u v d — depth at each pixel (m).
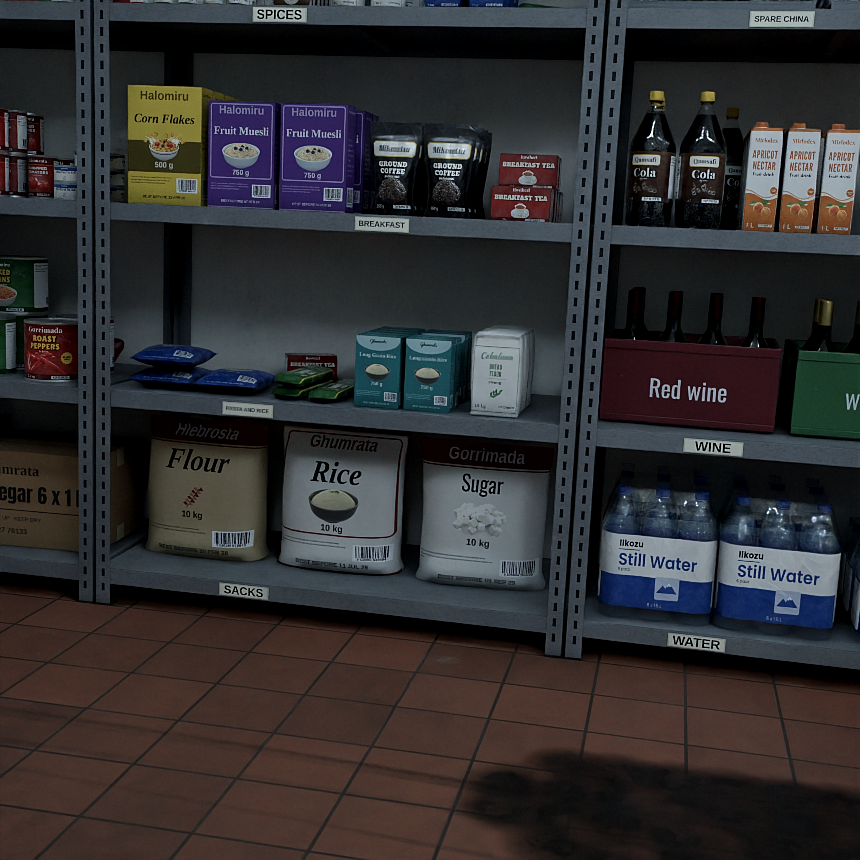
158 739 2.283
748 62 2.989
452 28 2.863
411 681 2.625
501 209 2.718
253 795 2.080
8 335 3.095
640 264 3.120
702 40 2.880
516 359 2.766
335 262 3.291
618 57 2.570
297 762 2.212
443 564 2.988
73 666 2.626
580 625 2.785
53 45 3.355
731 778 2.231
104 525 3.003
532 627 2.813
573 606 2.781
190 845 1.908
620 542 2.779
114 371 3.282
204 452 3.120
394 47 3.144
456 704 2.511
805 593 2.706
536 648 2.867
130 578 3.014
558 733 2.391
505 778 2.185
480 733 2.374
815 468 3.108
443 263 3.228
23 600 3.049
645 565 2.777
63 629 2.853
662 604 2.783
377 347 2.831
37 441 3.278
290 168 2.808
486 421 2.758
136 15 2.782
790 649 2.694
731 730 2.448
